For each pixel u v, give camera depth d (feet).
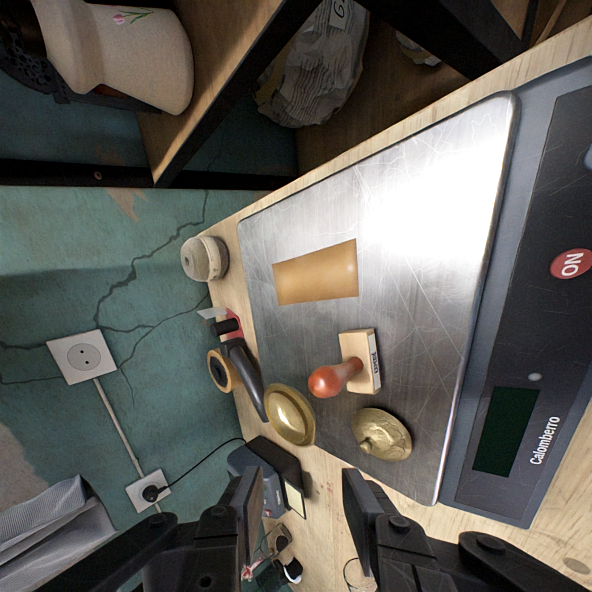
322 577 2.119
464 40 0.777
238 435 2.361
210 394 2.059
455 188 0.480
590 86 0.373
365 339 0.692
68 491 0.853
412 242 0.568
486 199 0.454
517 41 0.950
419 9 0.644
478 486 0.721
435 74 1.230
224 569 0.166
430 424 0.694
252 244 0.997
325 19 1.113
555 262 0.460
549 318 0.500
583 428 0.584
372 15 1.328
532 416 0.583
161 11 0.782
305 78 1.268
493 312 0.543
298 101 1.350
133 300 1.548
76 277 1.355
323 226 0.726
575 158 0.406
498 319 0.543
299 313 0.934
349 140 1.631
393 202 0.568
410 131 0.630
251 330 1.558
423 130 0.486
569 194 0.424
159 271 1.596
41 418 1.417
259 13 0.631
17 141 1.115
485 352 0.581
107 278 1.440
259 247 0.972
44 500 0.830
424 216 0.533
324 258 0.761
